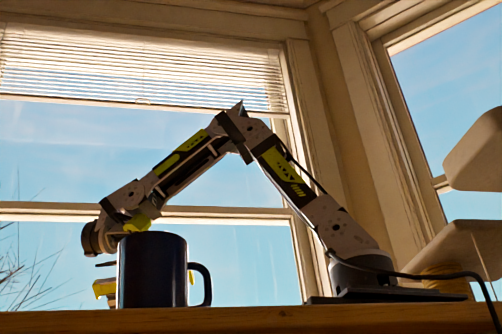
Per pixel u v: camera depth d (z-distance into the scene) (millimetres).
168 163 966
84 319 505
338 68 2237
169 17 2246
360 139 2009
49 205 1735
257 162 933
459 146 1349
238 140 942
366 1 2298
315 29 2425
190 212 1840
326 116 2134
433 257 1107
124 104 1961
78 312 507
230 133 956
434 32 2387
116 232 924
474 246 1081
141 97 2012
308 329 558
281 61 2340
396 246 1715
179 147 978
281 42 2346
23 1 2105
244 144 948
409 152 2027
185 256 606
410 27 2305
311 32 2431
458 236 1035
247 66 2407
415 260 1139
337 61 2259
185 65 2154
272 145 918
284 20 2412
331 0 2390
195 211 1846
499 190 1447
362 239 770
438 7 2271
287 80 2237
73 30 2111
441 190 1898
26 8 2075
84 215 1770
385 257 754
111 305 972
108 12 2179
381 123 1961
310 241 1858
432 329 606
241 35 2301
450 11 2231
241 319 539
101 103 1944
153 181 960
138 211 955
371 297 660
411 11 2266
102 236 932
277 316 550
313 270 1813
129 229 916
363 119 2019
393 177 1835
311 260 1835
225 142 1026
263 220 1925
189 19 2267
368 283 720
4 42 2028
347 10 2338
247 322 539
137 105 1973
